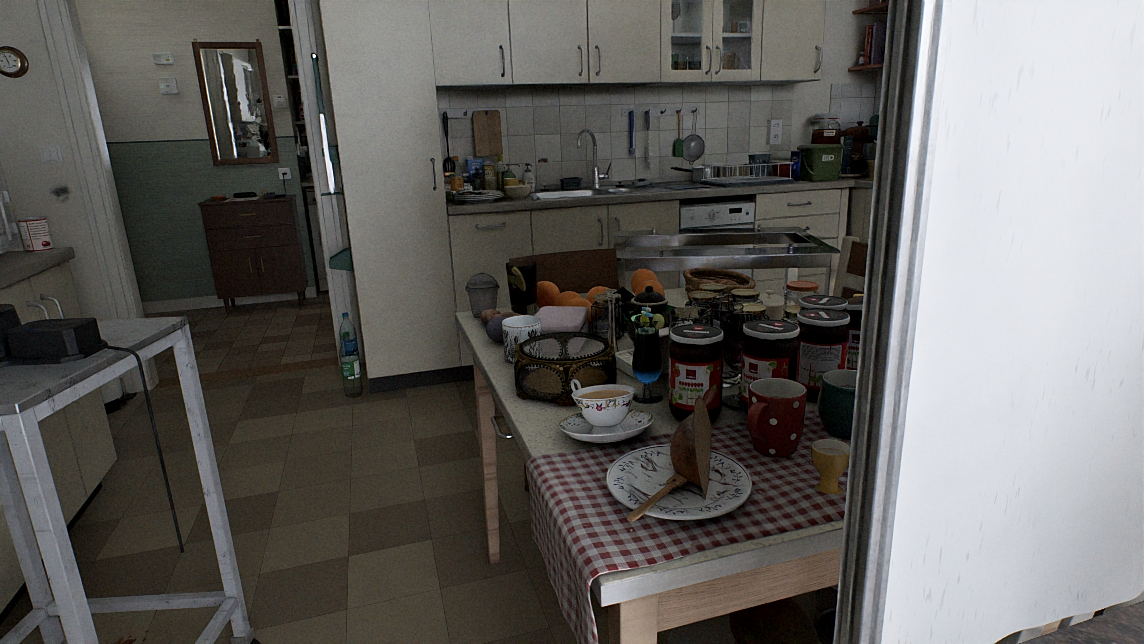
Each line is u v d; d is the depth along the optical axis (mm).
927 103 370
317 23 3284
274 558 2035
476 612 1776
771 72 3706
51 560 1022
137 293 3414
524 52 3285
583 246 3379
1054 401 509
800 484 884
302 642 1692
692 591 814
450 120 3580
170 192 4884
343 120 2901
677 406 1078
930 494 486
